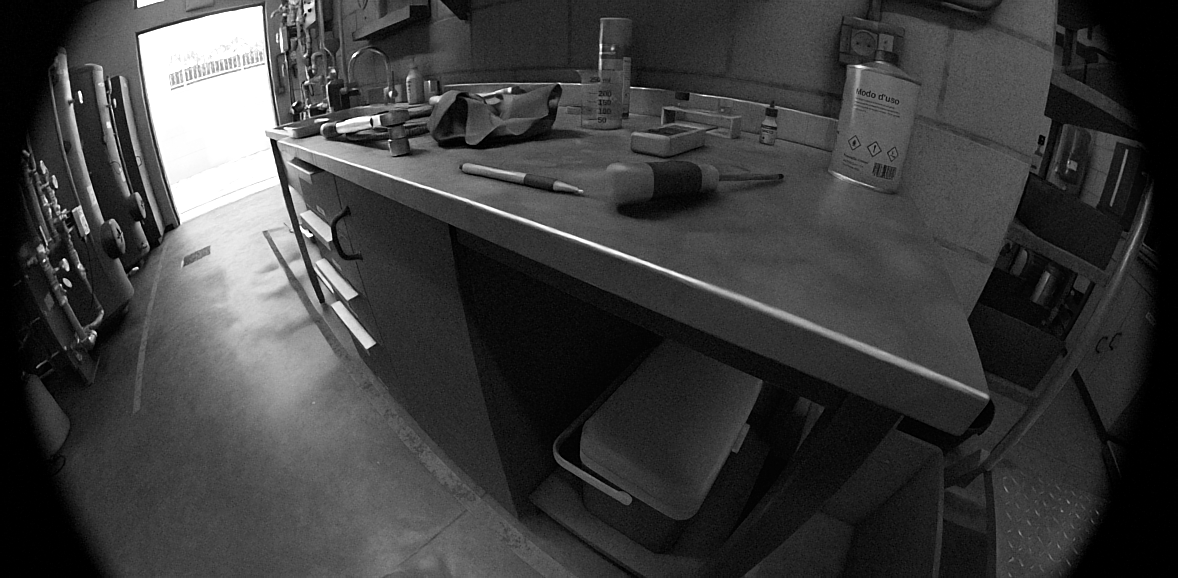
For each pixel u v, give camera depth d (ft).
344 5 4.675
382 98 4.774
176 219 8.938
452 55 3.554
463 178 1.109
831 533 2.376
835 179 1.287
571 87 2.795
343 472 2.968
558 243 0.778
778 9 1.705
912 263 0.686
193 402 3.236
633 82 2.516
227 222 8.878
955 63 1.198
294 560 2.077
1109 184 2.632
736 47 1.973
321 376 4.042
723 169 1.260
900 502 1.917
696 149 1.539
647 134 1.349
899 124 1.052
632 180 0.795
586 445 1.904
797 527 0.815
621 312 0.933
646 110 2.501
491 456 2.120
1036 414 0.990
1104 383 2.194
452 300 1.489
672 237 0.754
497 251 1.165
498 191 0.993
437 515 2.751
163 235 8.250
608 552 2.095
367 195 1.695
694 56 2.164
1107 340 2.358
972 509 1.634
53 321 2.143
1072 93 0.876
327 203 2.319
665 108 2.006
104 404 2.609
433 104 3.500
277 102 10.780
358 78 5.170
